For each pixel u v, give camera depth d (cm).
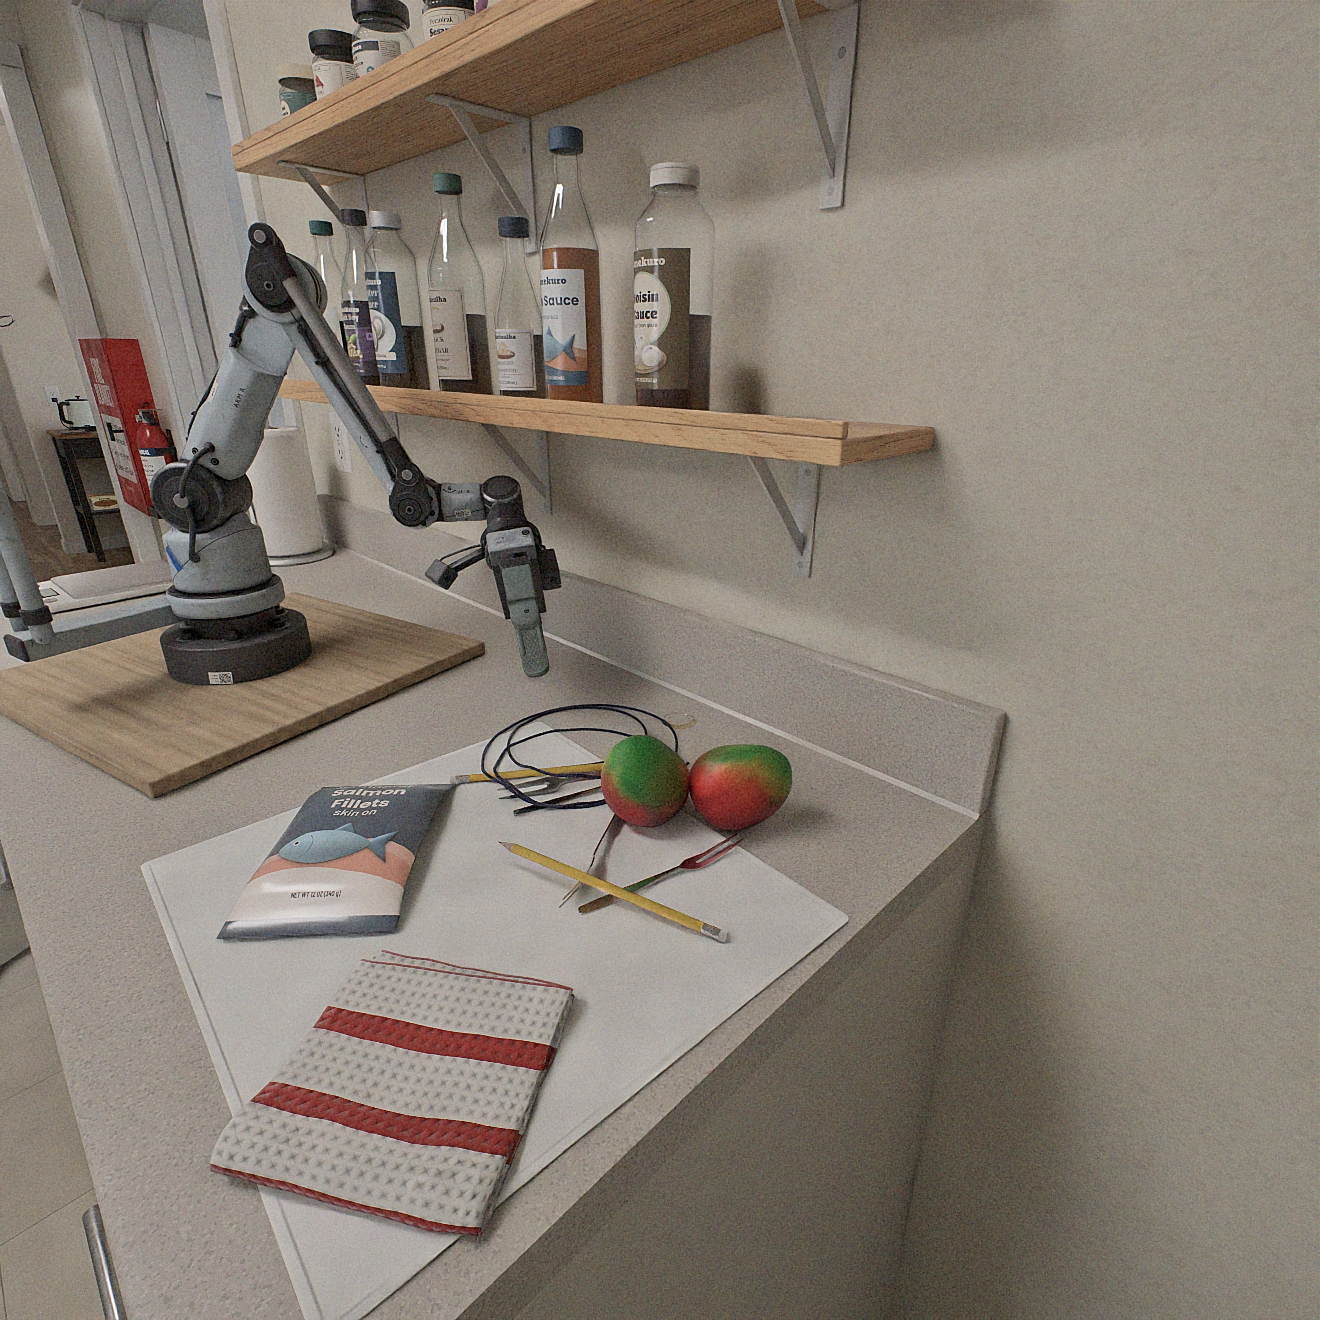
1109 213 49.3
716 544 81.8
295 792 68.9
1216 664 51.6
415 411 93.4
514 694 88.8
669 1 57.0
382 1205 34.8
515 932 52.1
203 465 81.9
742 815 60.8
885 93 57.2
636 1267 42.4
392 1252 33.8
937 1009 73.2
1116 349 50.9
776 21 60.3
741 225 69.0
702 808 61.7
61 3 193.1
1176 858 56.8
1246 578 49.2
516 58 68.0
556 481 99.6
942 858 61.5
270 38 122.3
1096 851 61.0
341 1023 43.8
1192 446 49.4
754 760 60.6
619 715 83.7
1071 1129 69.7
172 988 47.9
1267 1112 57.3
